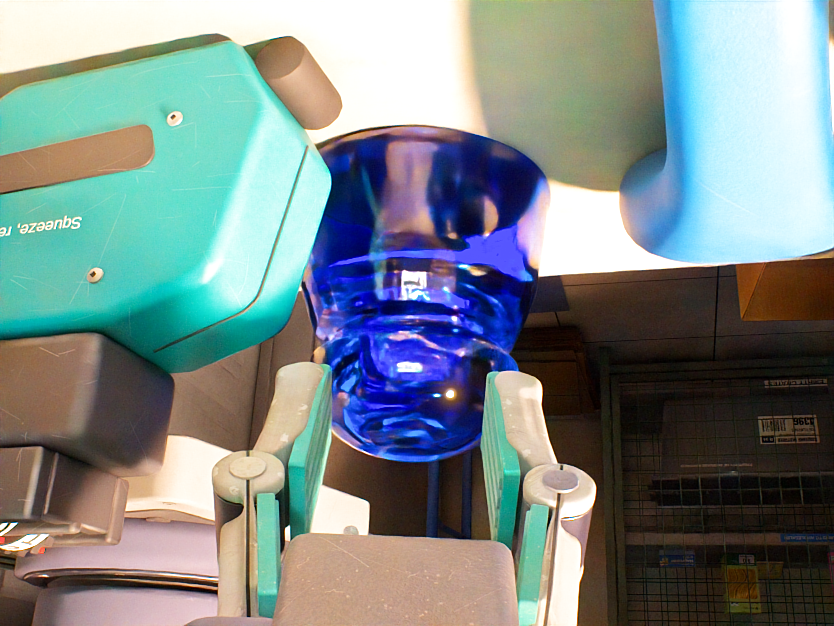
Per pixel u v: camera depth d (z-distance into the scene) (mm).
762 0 182
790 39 188
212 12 263
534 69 280
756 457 2752
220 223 241
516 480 217
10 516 229
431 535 2099
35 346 246
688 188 223
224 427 2030
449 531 2330
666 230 248
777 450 2747
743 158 209
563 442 3333
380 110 302
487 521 3283
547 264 397
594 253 386
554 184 339
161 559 444
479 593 134
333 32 269
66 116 273
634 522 3173
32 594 1399
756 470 2729
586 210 355
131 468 254
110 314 241
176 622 449
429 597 133
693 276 2445
